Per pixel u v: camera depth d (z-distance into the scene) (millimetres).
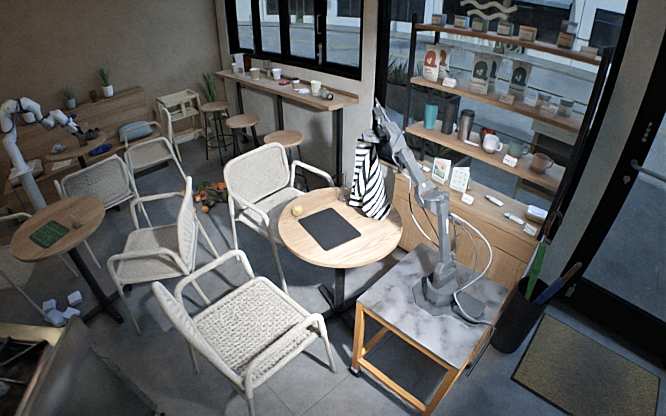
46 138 2768
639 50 1094
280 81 3031
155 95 3616
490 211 1791
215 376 1604
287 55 3117
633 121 1239
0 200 2693
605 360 1565
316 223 1542
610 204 1528
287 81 2948
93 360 950
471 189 1986
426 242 2181
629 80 1183
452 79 1621
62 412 725
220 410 1445
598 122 1390
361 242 1438
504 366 1635
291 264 2344
